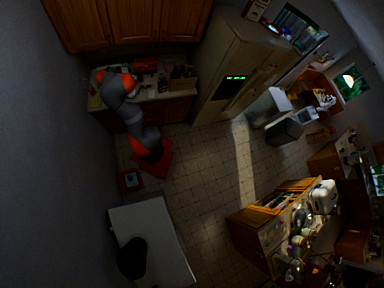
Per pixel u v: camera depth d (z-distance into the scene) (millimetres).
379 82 2094
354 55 2530
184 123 2344
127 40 888
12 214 181
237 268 1620
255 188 2301
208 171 2162
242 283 1511
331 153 2502
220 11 939
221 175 2204
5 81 226
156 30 916
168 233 967
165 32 966
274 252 1086
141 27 838
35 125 401
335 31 1734
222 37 951
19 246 155
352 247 1820
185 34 1062
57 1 374
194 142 2274
